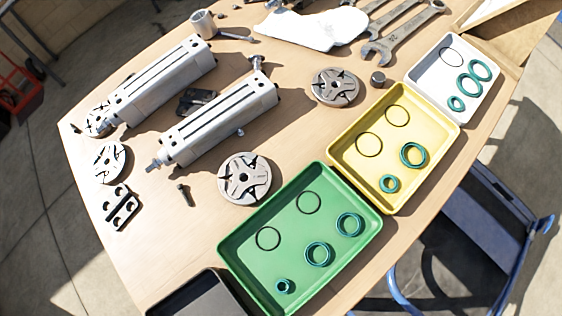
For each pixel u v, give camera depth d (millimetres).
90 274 1146
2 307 1043
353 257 287
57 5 1685
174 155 340
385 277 874
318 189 342
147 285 311
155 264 323
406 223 314
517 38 351
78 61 1882
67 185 1386
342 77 417
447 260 863
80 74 1800
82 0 1837
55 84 1810
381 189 330
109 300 1085
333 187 341
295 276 300
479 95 374
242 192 344
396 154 350
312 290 288
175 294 296
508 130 1239
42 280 1136
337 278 297
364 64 425
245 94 367
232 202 340
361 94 400
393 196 327
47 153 1513
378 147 357
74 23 1927
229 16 513
